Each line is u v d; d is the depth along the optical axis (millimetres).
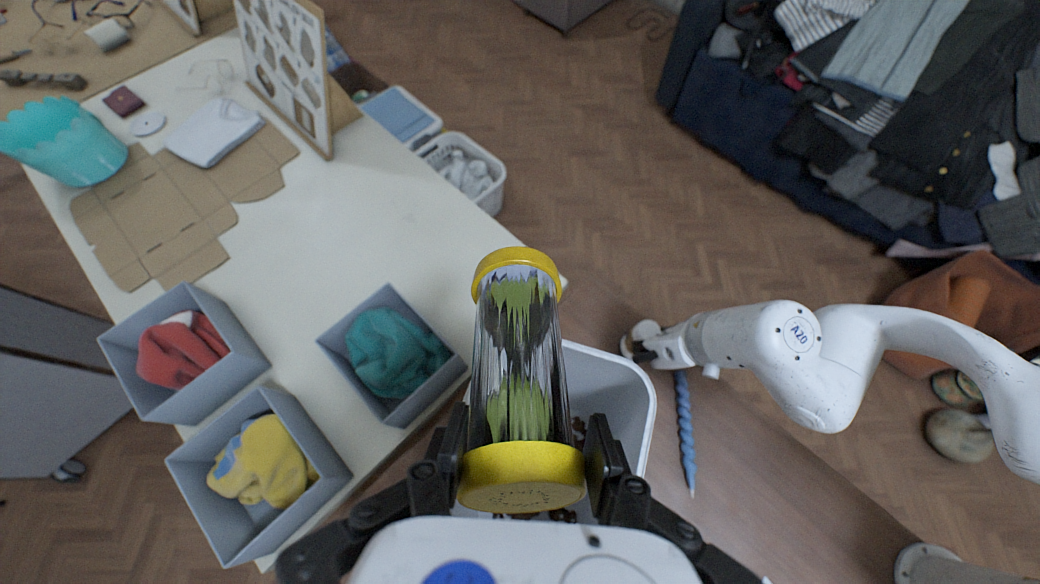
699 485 649
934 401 1422
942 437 1294
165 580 1230
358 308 687
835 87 1366
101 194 933
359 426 699
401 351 656
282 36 877
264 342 770
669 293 1625
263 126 1021
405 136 1703
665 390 717
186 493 566
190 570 1240
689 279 1651
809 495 640
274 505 633
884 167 1376
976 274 1364
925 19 1244
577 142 1996
